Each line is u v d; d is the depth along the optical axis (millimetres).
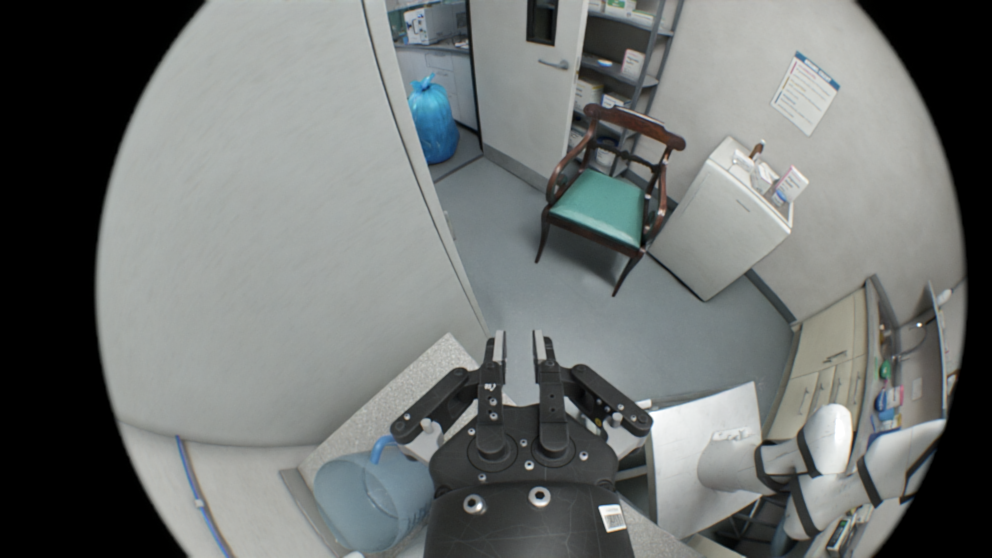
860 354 595
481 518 52
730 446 420
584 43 1345
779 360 1368
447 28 1583
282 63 80
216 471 127
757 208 877
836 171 657
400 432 100
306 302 262
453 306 597
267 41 54
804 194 937
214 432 163
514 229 1759
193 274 102
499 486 62
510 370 1351
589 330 1463
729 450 414
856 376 542
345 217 242
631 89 1424
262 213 153
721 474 390
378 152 221
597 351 1410
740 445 405
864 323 646
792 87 598
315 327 298
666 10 783
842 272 896
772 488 239
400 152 241
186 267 91
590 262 1663
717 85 968
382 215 284
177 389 91
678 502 432
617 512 61
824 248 970
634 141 1720
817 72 397
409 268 392
